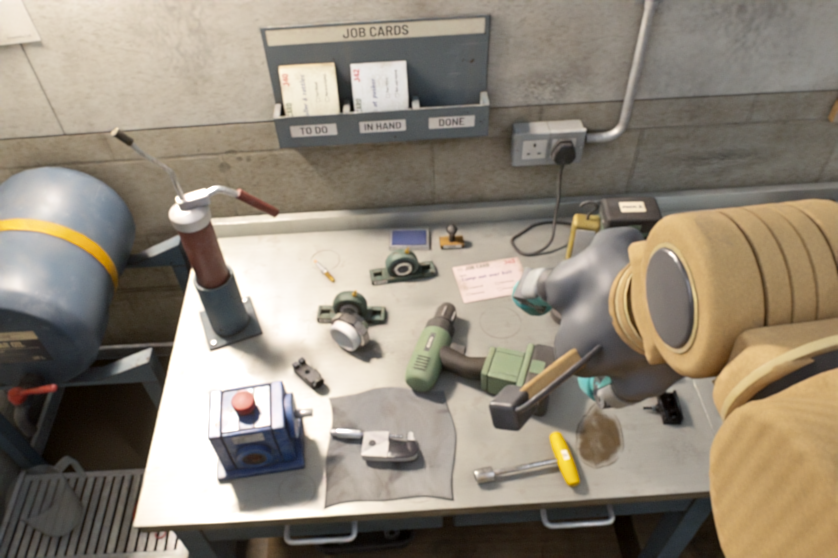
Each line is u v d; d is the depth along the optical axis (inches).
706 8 49.16
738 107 55.77
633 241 16.17
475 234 61.76
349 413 49.38
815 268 9.78
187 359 53.35
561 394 49.83
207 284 50.24
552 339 53.30
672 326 10.81
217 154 56.86
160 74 51.07
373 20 48.63
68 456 66.33
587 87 53.73
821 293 9.76
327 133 53.29
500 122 55.85
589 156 58.91
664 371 15.41
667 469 45.46
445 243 60.22
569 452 45.64
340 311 54.22
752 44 51.50
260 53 50.23
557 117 55.73
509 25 49.52
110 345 75.43
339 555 68.44
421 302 56.45
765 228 10.11
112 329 73.36
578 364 14.90
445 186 60.67
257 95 52.86
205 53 50.00
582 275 15.81
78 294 48.70
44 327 46.81
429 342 50.50
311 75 51.28
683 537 54.11
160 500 45.37
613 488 44.71
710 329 9.88
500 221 62.81
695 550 67.29
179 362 53.18
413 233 61.37
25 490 62.47
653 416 48.27
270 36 49.08
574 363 15.62
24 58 49.48
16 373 50.66
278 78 51.68
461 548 68.44
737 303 9.69
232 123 54.83
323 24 48.63
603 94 54.28
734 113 56.20
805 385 8.59
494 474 45.12
